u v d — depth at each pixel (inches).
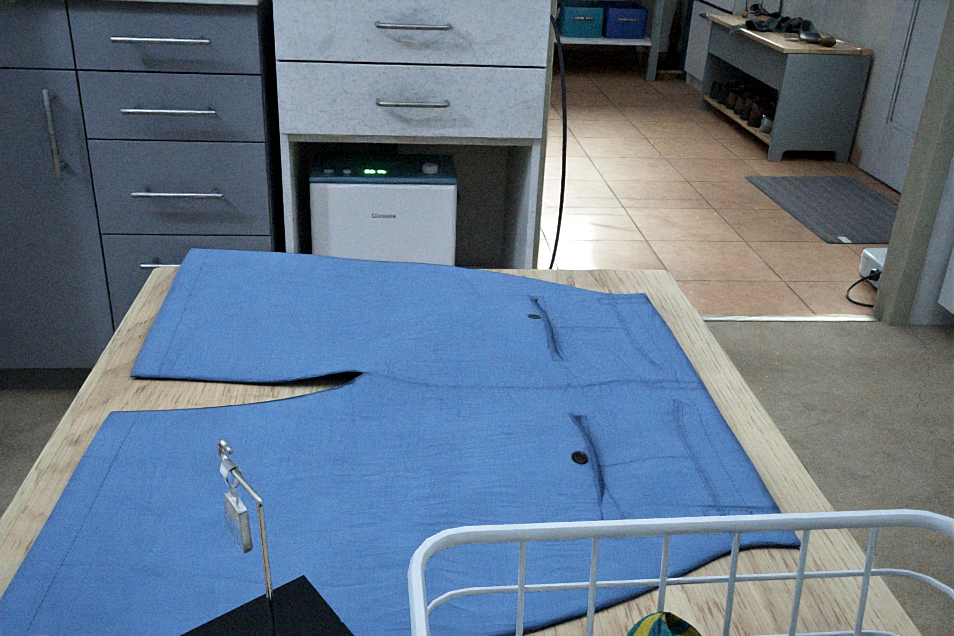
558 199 132.26
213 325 26.16
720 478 20.27
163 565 17.15
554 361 24.93
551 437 20.98
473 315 26.69
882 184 145.19
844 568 18.10
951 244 94.48
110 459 20.03
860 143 153.56
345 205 74.02
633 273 31.38
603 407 22.80
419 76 67.44
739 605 17.04
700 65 201.11
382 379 23.05
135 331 26.06
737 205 132.87
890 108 143.68
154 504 18.76
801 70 148.71
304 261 30.78
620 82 212.03
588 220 124.51
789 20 165.66
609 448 21.25
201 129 68.80
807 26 159.86
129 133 68.52
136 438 20.85
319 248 75.42
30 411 76.10
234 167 70.21
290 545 17.78
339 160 77.38
